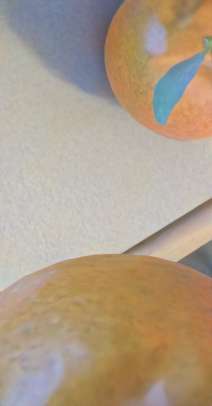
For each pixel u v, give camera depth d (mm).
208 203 505
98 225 491
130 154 495
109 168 493
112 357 177
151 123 463
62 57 491
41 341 181
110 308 184
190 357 180
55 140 489
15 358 181
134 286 190
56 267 200
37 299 191
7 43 486
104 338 179
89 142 492
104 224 491
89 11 494
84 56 493
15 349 183
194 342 181
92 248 490
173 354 180
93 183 491
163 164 498
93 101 493
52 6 491
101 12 496
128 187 494
